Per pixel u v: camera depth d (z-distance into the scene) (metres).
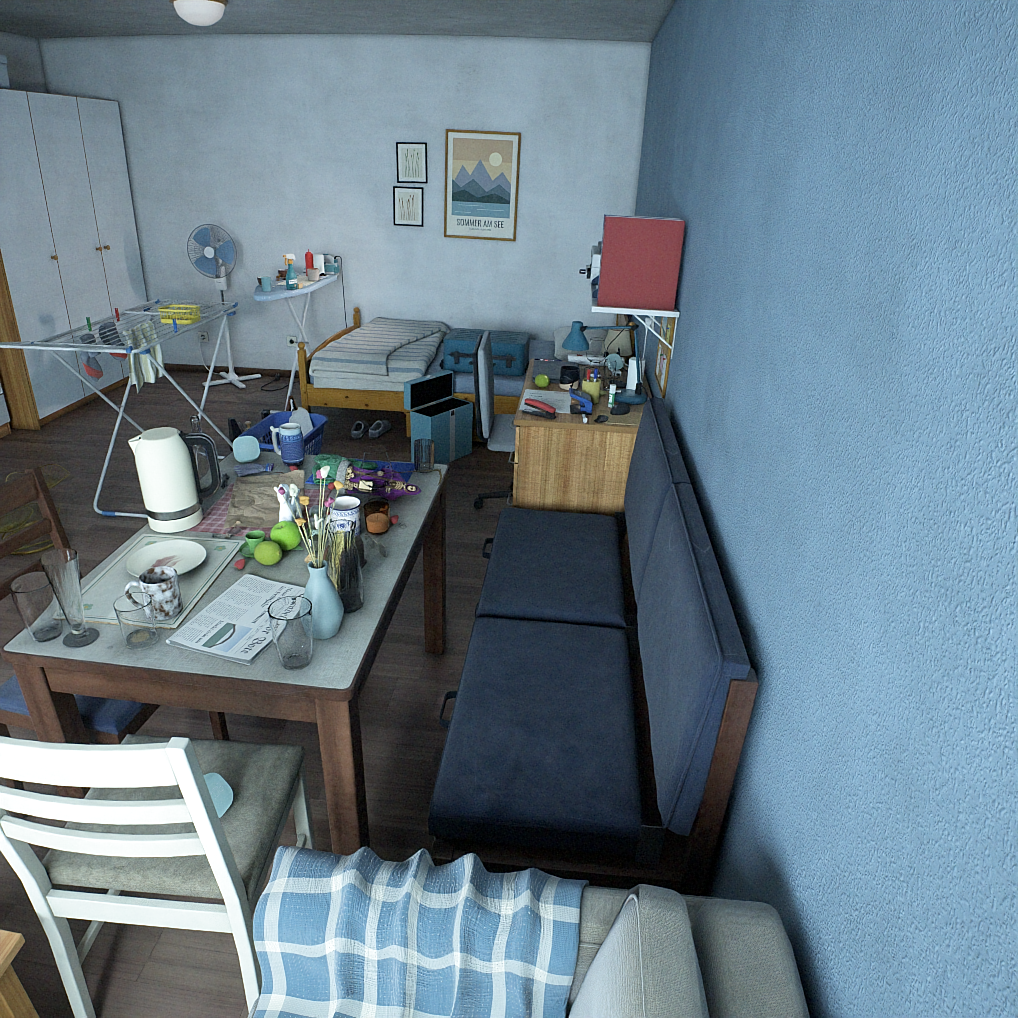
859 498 0.938
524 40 4.674
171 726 2.269
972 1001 0.589
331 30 4.627
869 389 0.929
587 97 4.791
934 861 0.678
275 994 1.136
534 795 1.552
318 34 4.761
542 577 2.377
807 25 1.275
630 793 1.566
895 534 0.827
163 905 1.277
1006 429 0.625
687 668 1.388
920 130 0.818
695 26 2.687
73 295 4.779
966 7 0.718
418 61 4.785
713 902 0.987
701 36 2.526
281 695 1.426
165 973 1.562
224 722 2.164
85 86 5.022
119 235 5.218
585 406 2.937
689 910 1.136
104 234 5.043
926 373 0.779
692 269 2.422
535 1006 1.106
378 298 5.527
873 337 0.926
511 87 4.806
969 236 0.703
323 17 4.192
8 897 1.696
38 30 4.574
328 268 5.268
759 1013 0.841
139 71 4.951
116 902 1.275
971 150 0.704
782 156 1.404
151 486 1.844
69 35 4.801
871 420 0.917
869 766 0.841
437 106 4.900
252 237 5.406
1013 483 0.609
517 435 2.894
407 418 4.583
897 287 0.863
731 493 1.651
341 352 4.493
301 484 2.220
